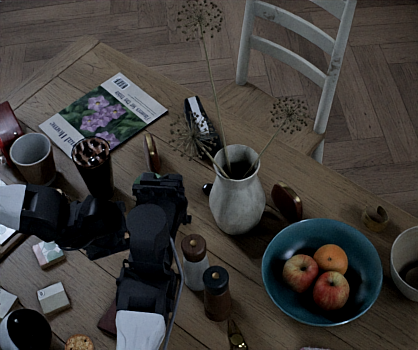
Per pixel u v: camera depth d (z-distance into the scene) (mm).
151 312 873
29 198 1052
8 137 1511
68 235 1084
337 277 1248
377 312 1298
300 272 1259
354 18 3009
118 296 888
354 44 2895
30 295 1358
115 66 1780
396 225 1423
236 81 2125
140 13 3097
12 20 3126
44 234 1050
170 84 1726
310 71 1900
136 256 871
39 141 1511
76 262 1404
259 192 1347
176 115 1656
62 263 1404
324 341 1266
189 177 1533
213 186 1362
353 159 2489
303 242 1367
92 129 1632
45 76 1771
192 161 1562
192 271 1285
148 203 888
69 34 3029
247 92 2103
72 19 3099
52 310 1319
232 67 2832
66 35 3026
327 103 1891
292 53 1926
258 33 2965
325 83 1854
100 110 1671
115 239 1167
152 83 1731
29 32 3058
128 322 849
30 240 1444
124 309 861
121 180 1536
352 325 1284
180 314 1318
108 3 3161
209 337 1284
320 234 1364
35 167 1448
